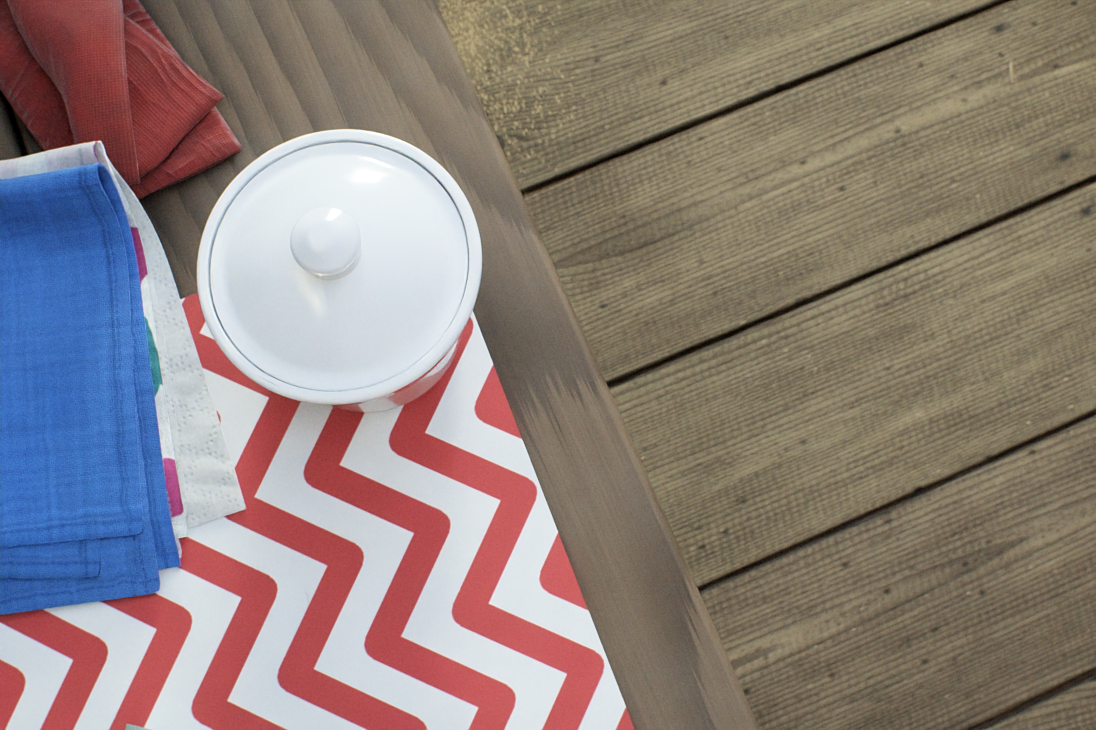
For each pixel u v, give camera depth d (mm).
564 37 1613
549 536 602
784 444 1501
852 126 1578
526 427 616
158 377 618
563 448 614
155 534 600
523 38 1614
